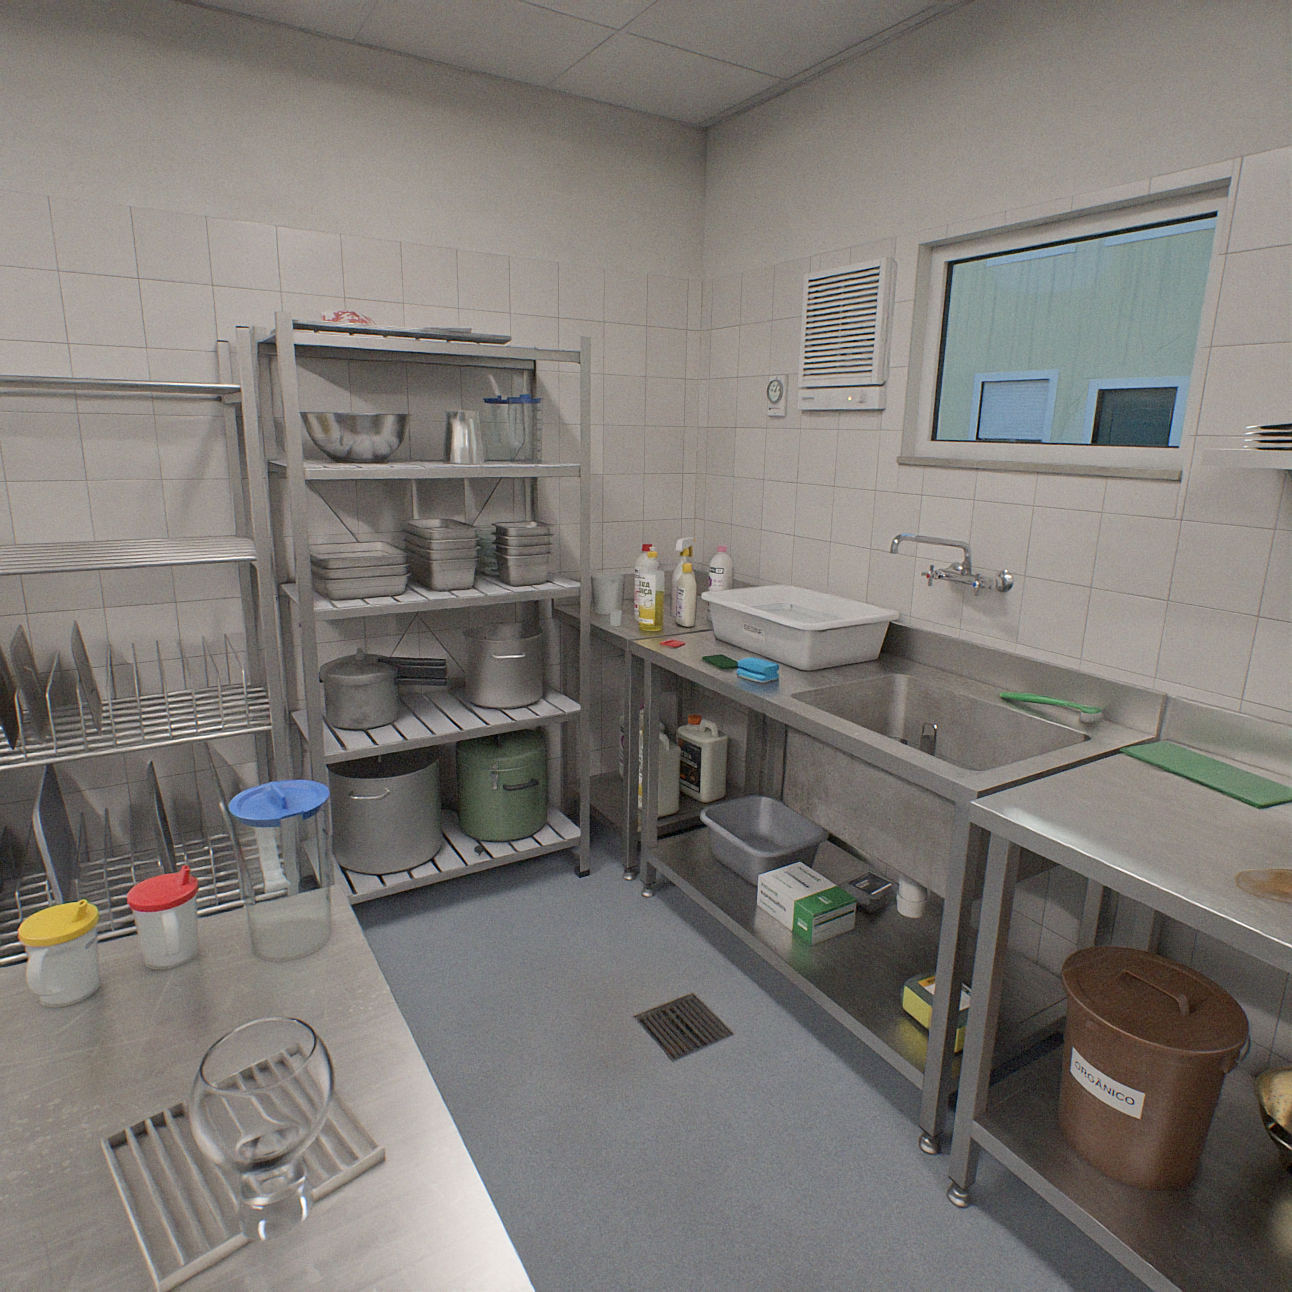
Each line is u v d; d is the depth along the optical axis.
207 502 2.496
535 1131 1.888
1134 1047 1.462
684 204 3.103
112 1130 0.797
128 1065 0.878
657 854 2.760
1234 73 1.669
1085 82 1.916
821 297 2.671
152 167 2.260
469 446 2.482
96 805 2.511
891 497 2.533
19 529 2.275
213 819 2.693
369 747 2.461
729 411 3.156
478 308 2.791
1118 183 1.879
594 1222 1.675
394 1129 0.805
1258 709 1.753
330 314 2.351
